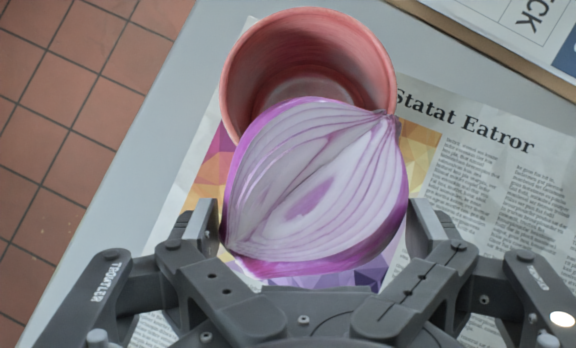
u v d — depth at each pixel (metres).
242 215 0.206
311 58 0.331
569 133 0.339
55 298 0.347
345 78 0.339
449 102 0.346
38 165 1.299
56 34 1.340
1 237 1.282
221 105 0.271
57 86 1.322
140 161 0.355
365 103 0.331
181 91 0.360
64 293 0.347
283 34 0.293
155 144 0.356
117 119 1.300
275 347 0.092
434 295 0.139
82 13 1.343
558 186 0.334
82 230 0.352
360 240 0.187
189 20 0.366
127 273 0.167
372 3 0.359
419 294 0.139
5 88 1.331
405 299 0.137
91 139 1.298
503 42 0.345
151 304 0.174
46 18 1.348
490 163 0.339
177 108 0.358
